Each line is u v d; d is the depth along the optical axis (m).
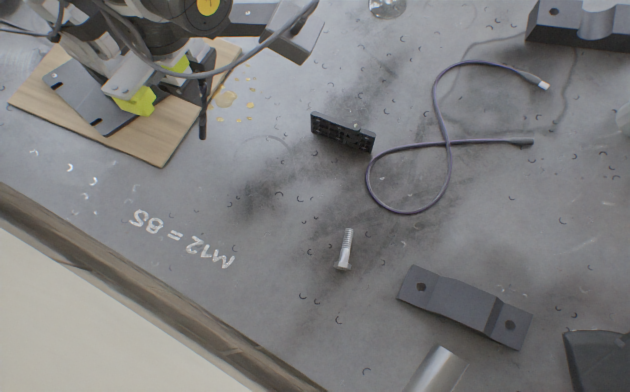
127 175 0.686
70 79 0.709
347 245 0.646
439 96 0.730
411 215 0.674
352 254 0.656
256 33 0.430
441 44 0.757
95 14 0.553
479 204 0.680
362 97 0.728
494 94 0.732
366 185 0.683
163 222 0.666
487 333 0.604
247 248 0.657
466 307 0.604
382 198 0.681
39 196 0.676
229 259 0.652
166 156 0.686
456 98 0.729
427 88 0.734
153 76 0.479
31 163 0.690
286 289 0.641
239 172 0.690
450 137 0.710
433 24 0.767
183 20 0.381
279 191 0.682
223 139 0.705
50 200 0.674
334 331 0.626
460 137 0.710
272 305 0.634
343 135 0.675
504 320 0.617
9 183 0.681
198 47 0.517
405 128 0.714
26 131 0.704
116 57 0.609
